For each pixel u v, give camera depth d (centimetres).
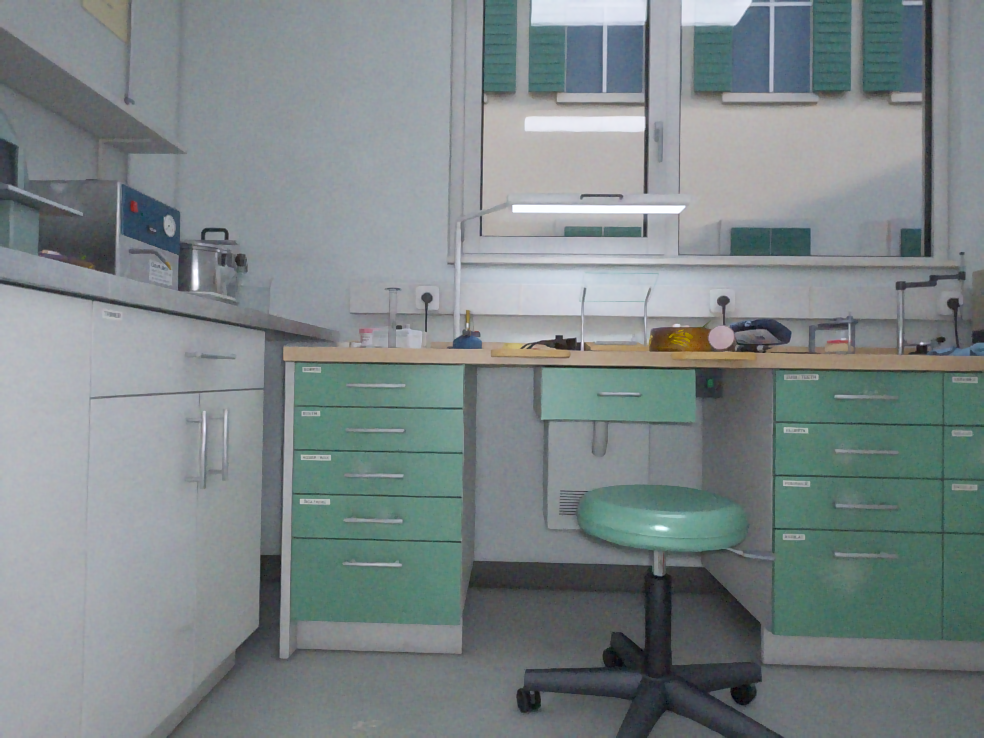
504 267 222.5
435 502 161.8
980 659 161.7
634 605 204.6
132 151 194.6
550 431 194.8
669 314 215.3
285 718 134.8
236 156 226.9
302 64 226.5
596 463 194.1
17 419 79.9
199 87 227.9
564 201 191.0
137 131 178.2
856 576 157.4
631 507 122.0
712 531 116.5
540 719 136.0
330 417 163.2
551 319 221.5
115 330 99.4
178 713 131.6
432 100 224.5
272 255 225.8
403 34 225.3
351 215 224.9
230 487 141.2
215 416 130.8
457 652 166.9
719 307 212.9
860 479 157.7
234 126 227.1
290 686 148.5
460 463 161.7
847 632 157.2
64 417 88.3
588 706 141.6
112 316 98.5
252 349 152.1
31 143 158.8
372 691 146.8
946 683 155.0
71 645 90.4
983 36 217.4
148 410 108.8
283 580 163.0
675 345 175.1
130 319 103.2
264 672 155.2
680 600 209.9
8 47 132.5
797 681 154.9
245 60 227.4
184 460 121.0
